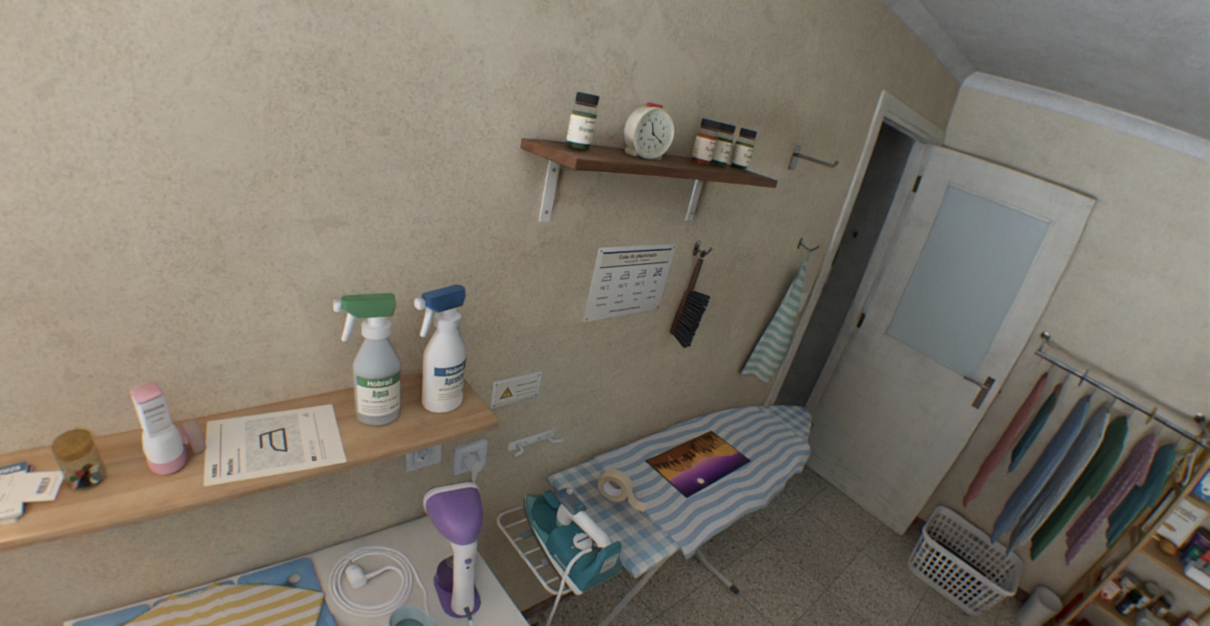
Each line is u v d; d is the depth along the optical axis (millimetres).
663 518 1256
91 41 415
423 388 856
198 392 693
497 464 1242
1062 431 1809
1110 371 1787
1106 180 1704
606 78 908
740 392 1975
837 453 2812
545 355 1165
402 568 999
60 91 416
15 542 420
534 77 818
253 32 531
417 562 1023
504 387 1125
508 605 979
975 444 2323
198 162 562
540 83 831
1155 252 1586
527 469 1331
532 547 1548
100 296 542
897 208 2396
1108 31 980
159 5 446
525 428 1244
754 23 1071
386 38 642
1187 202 1453
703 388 1748
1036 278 1886
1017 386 2135
